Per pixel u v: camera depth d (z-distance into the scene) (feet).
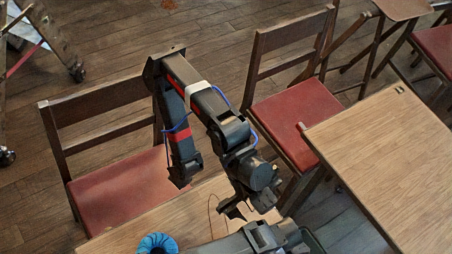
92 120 6.914
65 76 7.343
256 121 5.699
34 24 5.513
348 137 4.599
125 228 3.619
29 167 6.249
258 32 4.850
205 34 8.512
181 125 3.410
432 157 4.640
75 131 6.742
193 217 3.782
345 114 4.784
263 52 5.163
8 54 7.425
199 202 3.875
